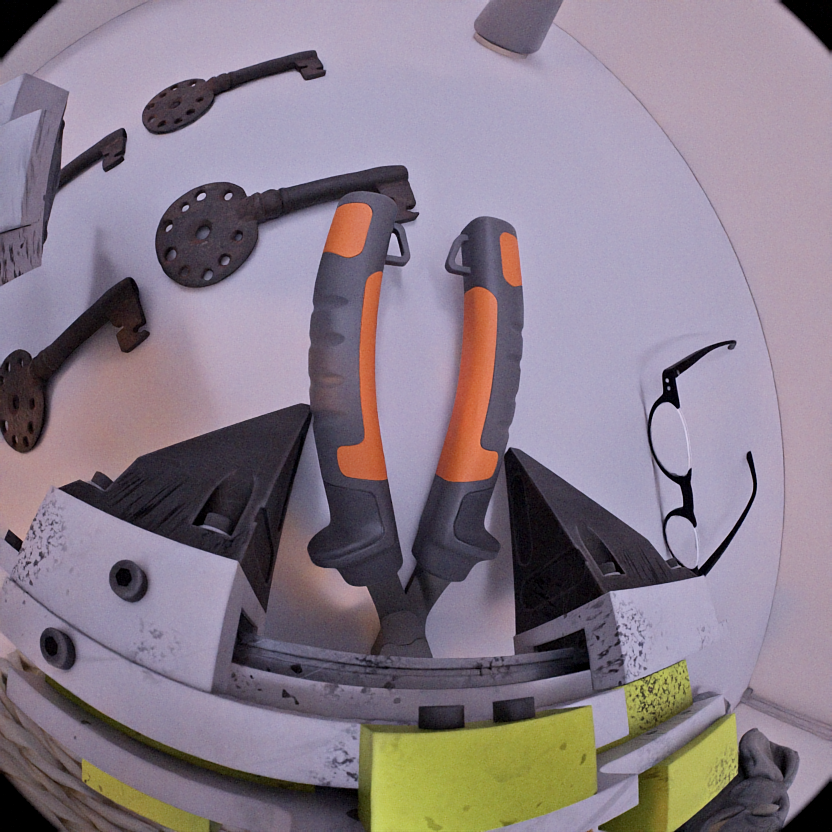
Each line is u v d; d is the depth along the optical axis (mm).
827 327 133
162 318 96
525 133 141
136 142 87
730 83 88
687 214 182
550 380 133
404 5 130
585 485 136
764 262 179
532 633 73
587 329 140
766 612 234
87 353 87
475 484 99
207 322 101
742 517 147
